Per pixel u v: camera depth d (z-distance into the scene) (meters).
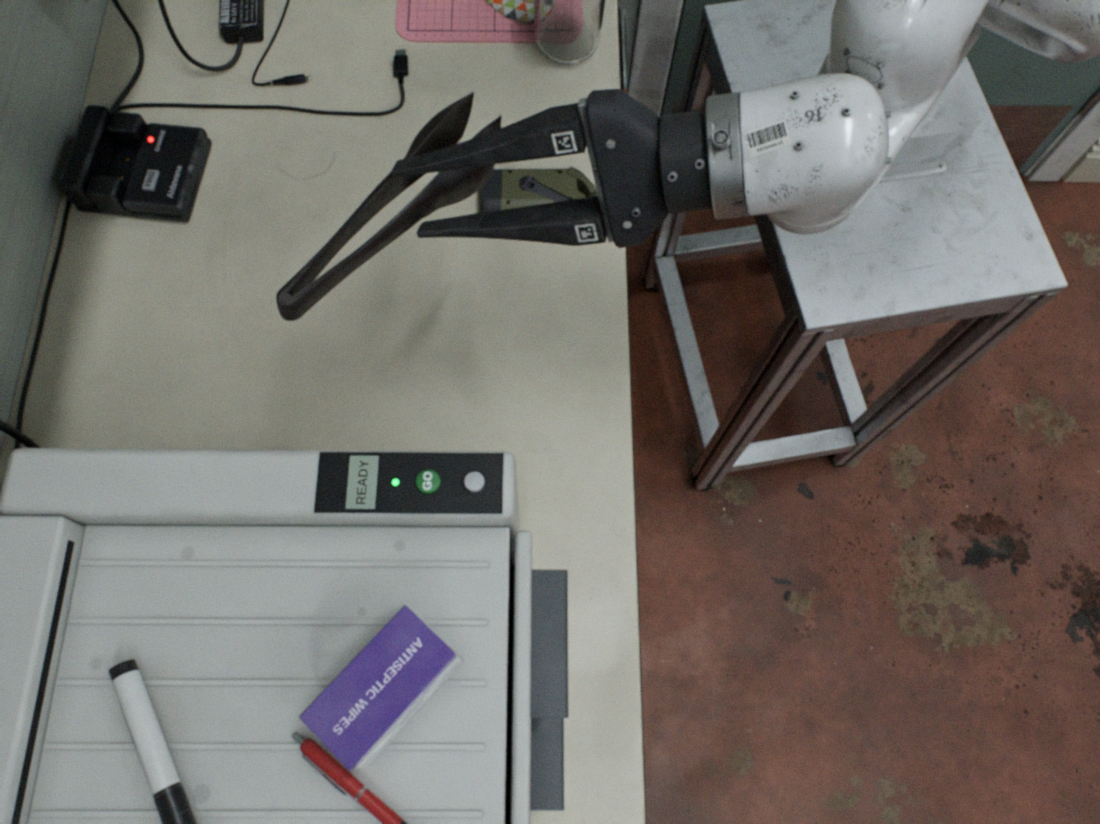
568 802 0.708
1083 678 1.470
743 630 1.490
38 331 0.845
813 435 1.470
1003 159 1.004
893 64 0.517
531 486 0.801
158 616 0.588
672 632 1.488
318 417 0.822
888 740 1.431
